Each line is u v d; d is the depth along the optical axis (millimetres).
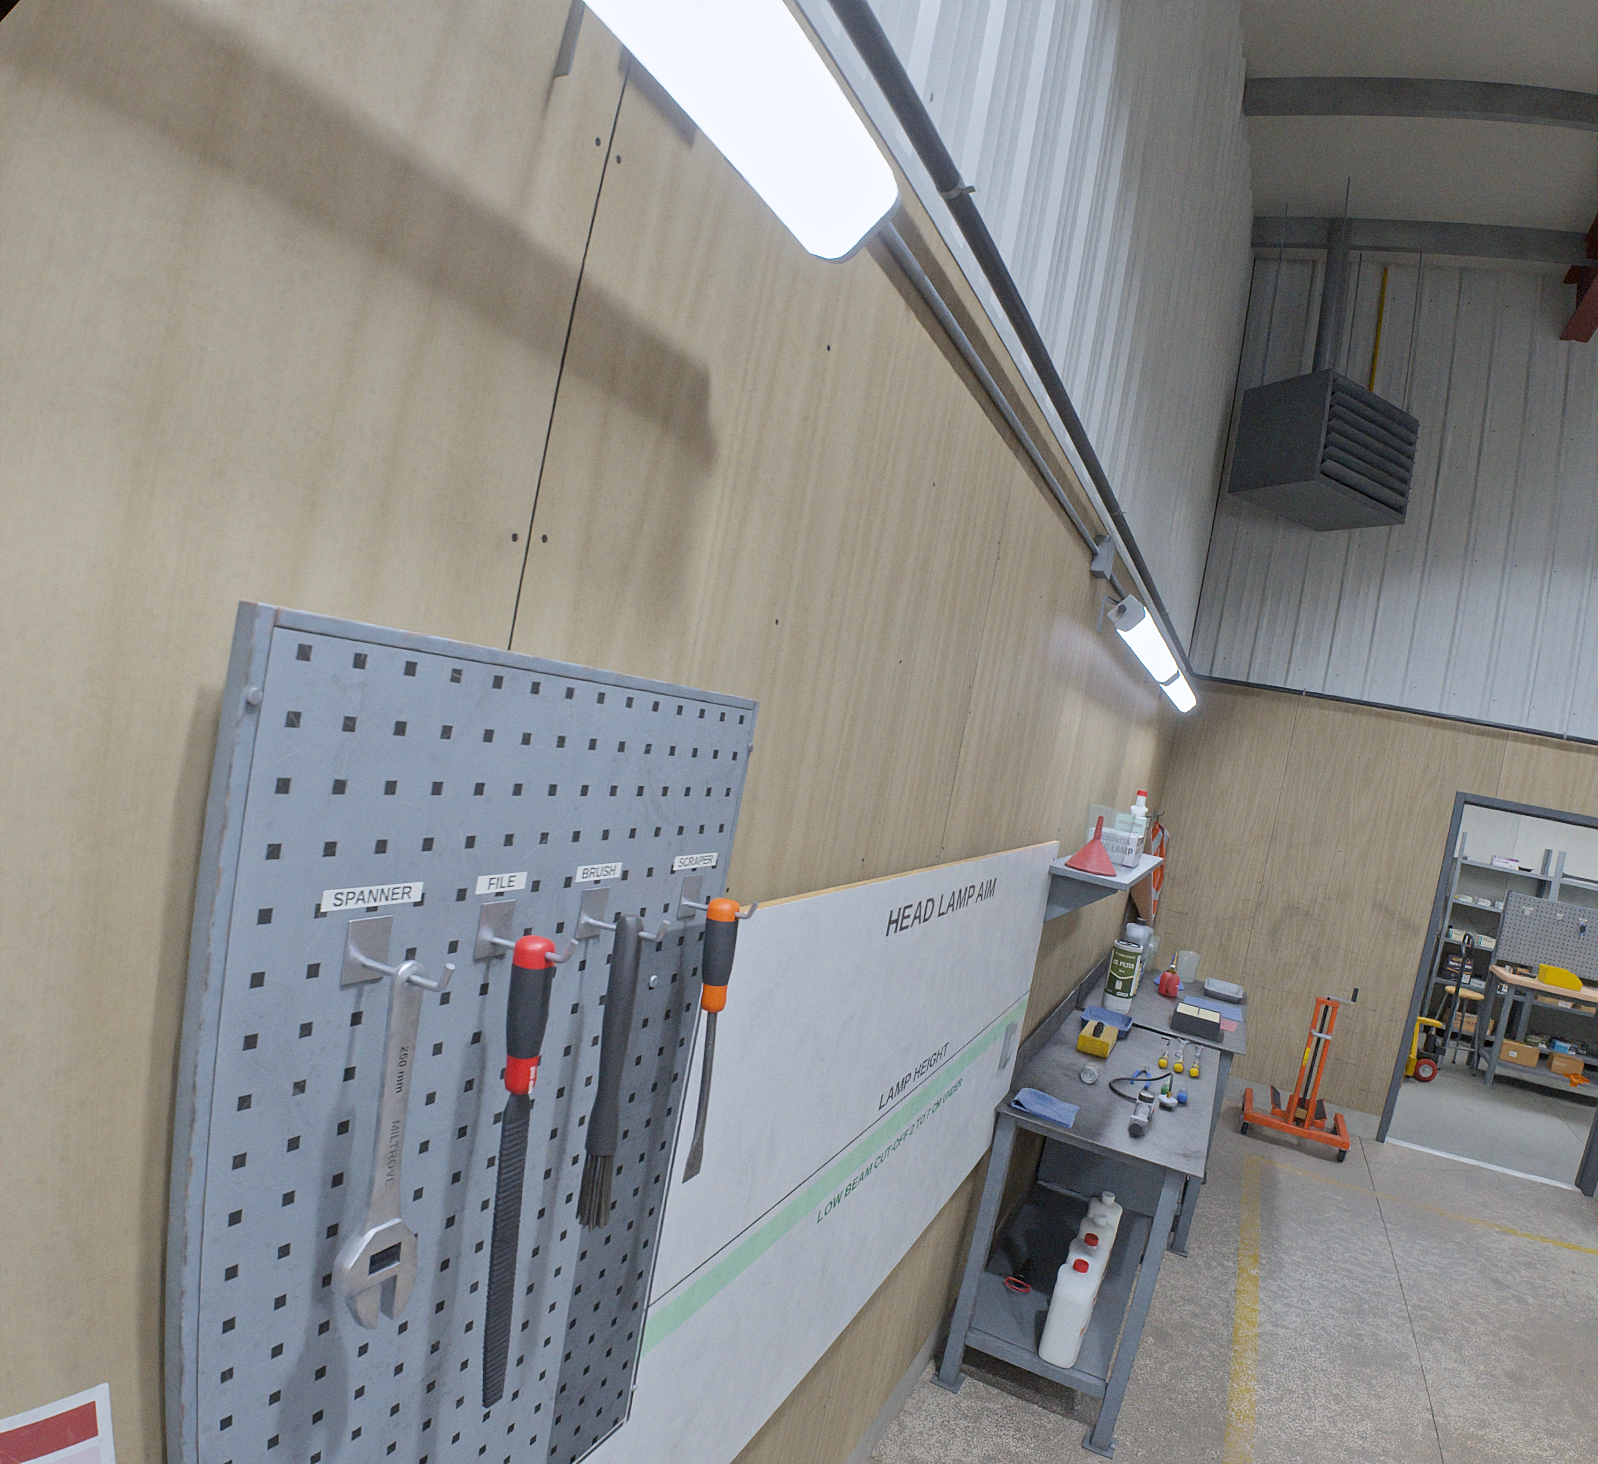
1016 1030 2687
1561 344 5122
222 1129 507
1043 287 1760
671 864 887
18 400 384
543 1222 805
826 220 738
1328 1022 5549
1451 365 5395
